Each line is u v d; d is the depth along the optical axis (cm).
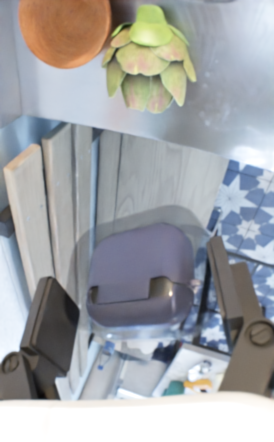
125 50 27.7
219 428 5.6
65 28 34.9
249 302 9.5
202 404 6.1
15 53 40.3
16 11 36.1
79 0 31.9
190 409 6.1
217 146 38.8
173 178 91.1
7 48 38.3
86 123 44.5
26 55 40.2
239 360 7.7
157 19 26.8
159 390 133.5
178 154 85.1
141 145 88.0
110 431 6.5
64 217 71.0
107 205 109.0
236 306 8.8
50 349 12.3
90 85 40.1
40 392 11.9
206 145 39.4
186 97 36.1
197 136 39.1
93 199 108.0
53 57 35.4
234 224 144.2
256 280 161.7
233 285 9.4
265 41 28.2
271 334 8.0
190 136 39.5
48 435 7.0
